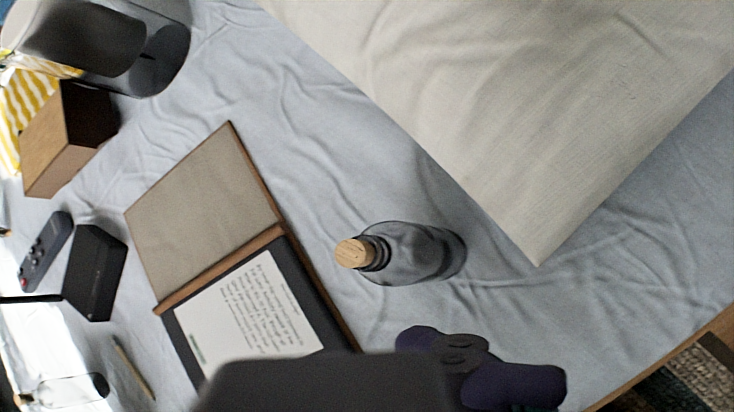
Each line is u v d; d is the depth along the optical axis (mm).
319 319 315
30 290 540
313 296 319
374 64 218
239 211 367
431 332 108
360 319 313
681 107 174
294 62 357
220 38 404
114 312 455
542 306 258
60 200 528
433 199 295
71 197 514
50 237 501
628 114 171
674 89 165
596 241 247
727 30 150
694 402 637
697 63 159
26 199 585
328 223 331
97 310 439
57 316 521
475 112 190
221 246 374
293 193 347
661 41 157
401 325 299
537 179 189
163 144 430
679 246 225
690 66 160
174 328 386
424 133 214
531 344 259
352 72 236
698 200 221
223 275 361
